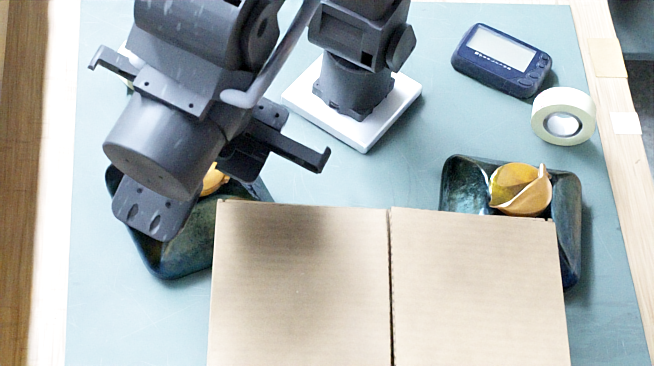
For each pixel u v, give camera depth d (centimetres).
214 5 77.3
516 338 94.9
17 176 117.8
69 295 111.2
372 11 109.5
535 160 123.5
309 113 122.8
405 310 94.8
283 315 94.3
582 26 134.0
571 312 114.6
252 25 78.3
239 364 91.9
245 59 80.9
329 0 111.0
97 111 122.2
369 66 113.7
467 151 123.4
